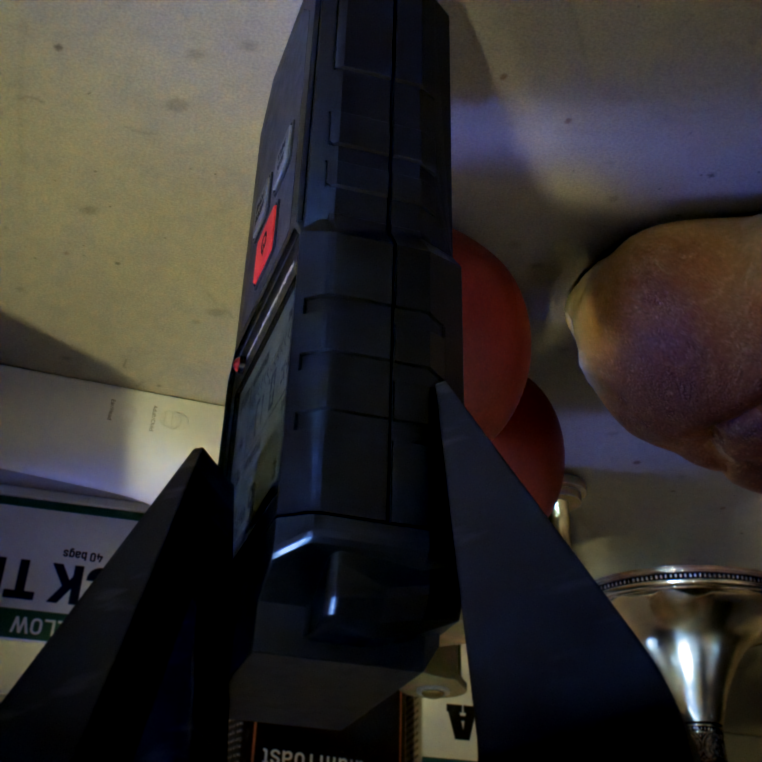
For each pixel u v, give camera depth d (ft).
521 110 0.829
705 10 0.745
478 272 0.847
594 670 0.352
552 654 0.362
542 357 1.119
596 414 1.214
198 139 0.866
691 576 1.561
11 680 1.529
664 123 0.835
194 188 0.915
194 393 1.202
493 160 0.876
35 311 1.077
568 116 0.832
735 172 0.879
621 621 0.363
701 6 0.742
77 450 1.159
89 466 1.166
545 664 0.360
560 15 0.752
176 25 0.770
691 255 0.867
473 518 0.427
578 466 1.321
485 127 0.845
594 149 0.861
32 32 0.779
